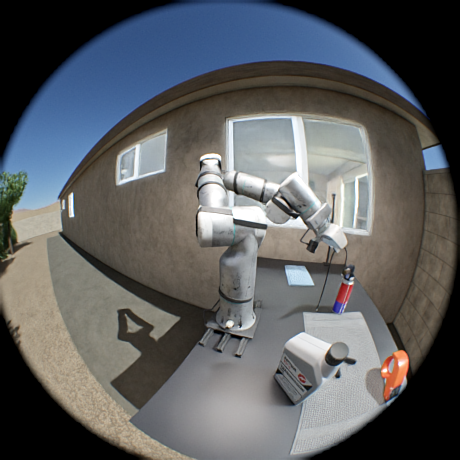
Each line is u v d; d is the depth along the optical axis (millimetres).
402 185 622
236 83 956
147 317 1501
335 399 141
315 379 148
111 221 2295
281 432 101
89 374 500
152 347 1085
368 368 176
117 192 2065
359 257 984
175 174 1541
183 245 1680
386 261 842
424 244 485
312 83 719
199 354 404
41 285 1277
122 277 2362
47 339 478
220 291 512
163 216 1718
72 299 1372
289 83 831
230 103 1140
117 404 366
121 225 2154
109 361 750
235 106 1133
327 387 198
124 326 1265
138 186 1815
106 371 627
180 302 1873
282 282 873
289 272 979
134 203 1907
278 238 1269
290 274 950
